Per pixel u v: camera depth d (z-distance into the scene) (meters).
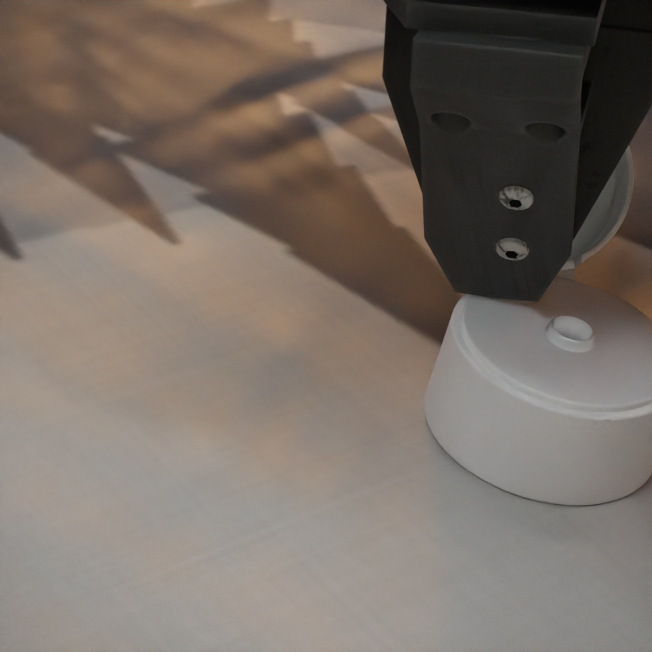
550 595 0.270
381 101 0.393
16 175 0.339
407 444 0.294
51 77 0.374
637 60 0.278
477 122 0.259
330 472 0.284
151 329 0.307
